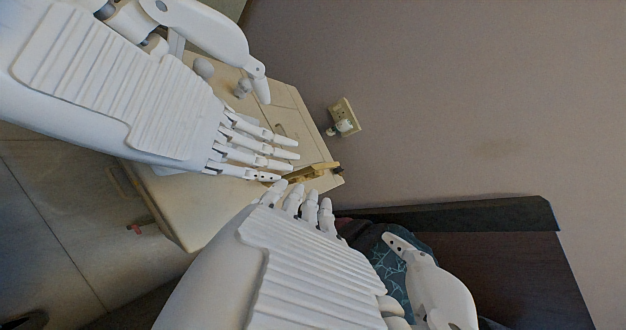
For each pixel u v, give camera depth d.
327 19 0.566
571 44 0.325
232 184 0.329
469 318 0.058
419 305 0.066
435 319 0.056
